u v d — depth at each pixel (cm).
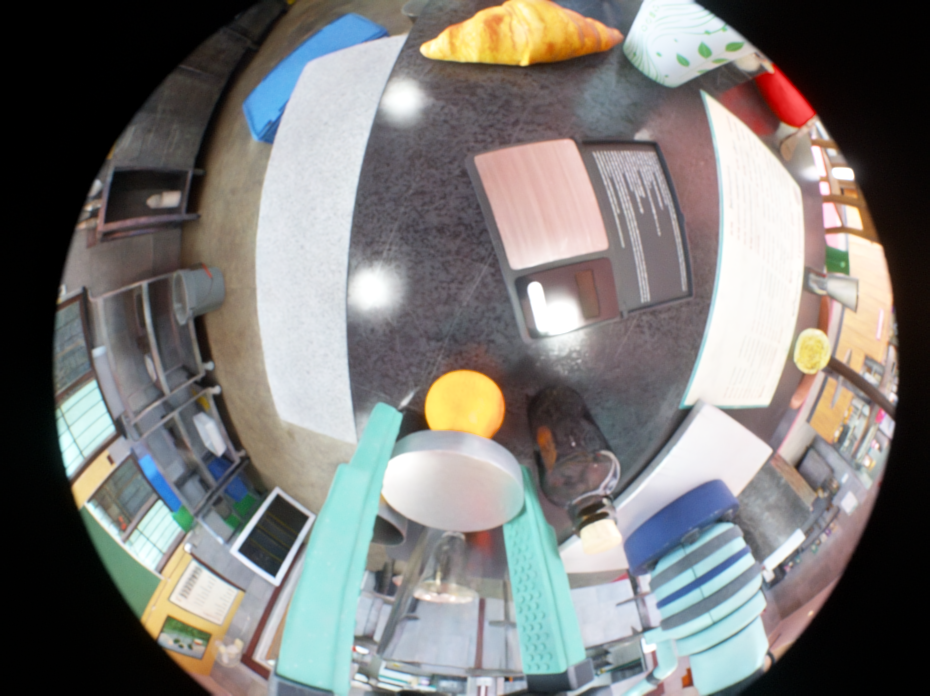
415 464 7.5
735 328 11.9
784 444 111.6
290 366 49.8
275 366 50.3
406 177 10.6
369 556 195.0
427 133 9.3
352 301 13.6
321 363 48.7
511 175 9.3
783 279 8.9
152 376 56.1
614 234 10.9
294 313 44.2
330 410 53.9
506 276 11.7
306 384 51.4
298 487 150.1
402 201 11.2
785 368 12.3
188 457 79.7
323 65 17.1
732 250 9.6
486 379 13.3
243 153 53.2
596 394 15.1
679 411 15.3
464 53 5.7
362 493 5.5
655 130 7.4
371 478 6.0
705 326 12.4
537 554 6.8
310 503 158.7
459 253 12.3
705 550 11.6
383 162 10.1
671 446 15.7
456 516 8.9
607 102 7.2
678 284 11.5
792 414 46.0
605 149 8.8
